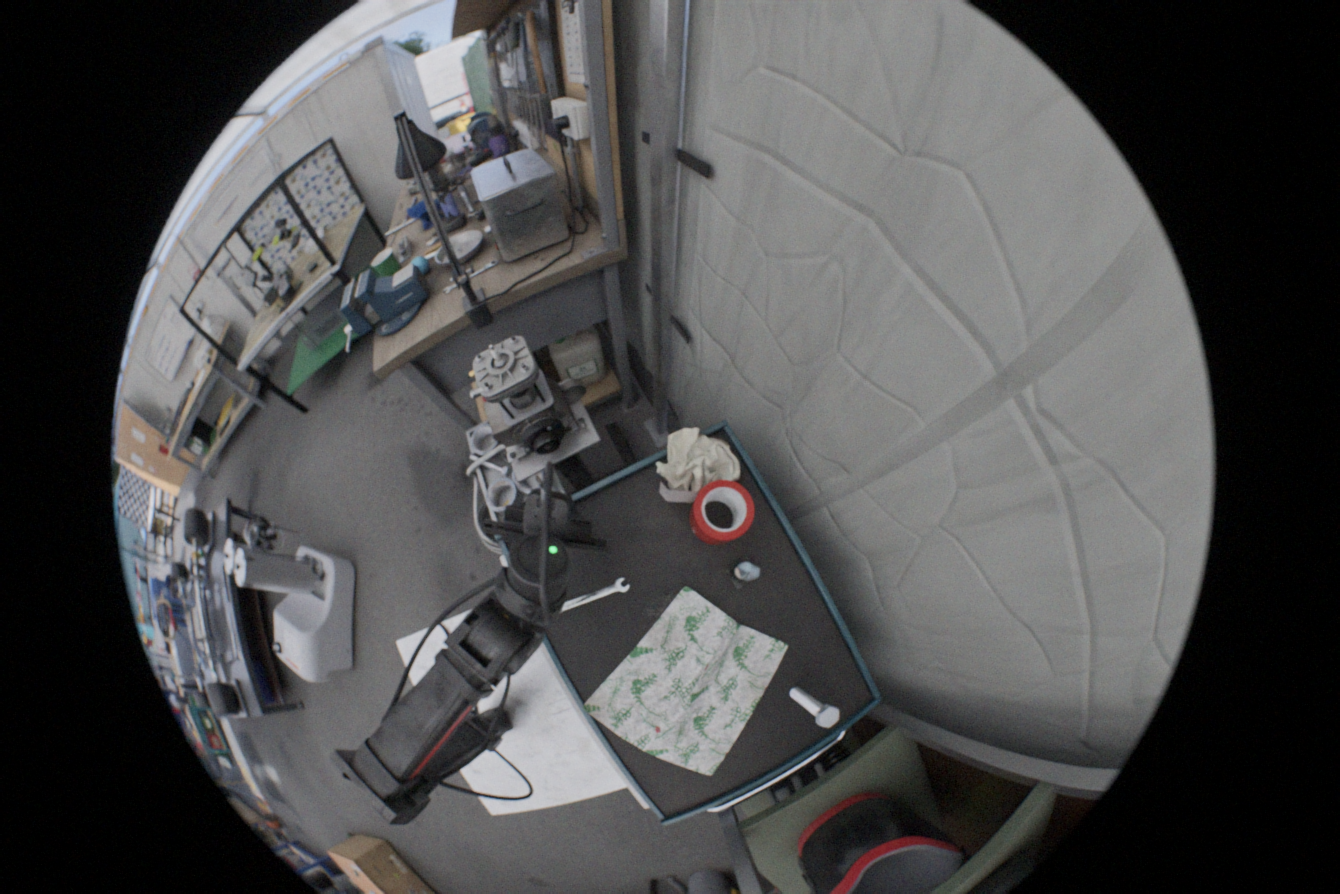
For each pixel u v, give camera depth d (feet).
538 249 2.325
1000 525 0.847
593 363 4.100
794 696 1.458
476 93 7.568
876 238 0.870
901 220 0.716
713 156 1.194
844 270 1.108
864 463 1.489
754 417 2.404
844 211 0.898
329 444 4.839
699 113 1.043
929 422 1.011
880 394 1.194
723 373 2.479
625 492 1.897
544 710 1.672
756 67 0.630
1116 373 0.244
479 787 1.396
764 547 1.806
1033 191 0.247
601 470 4.779
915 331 0.889
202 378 2.408
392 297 1.932
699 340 2.502
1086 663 0.337
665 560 1.778
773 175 1.024
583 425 2.586
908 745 1.273
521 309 2.668
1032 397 0.556
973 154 0.334
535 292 2.347
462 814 2.746
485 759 1.497
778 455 2.283
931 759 1.114
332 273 3.338
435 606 4.030
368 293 1.713
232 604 2.159
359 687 3.367
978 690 0.976
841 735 1.521
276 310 3.097
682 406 3.743
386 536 4.326
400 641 1.739
